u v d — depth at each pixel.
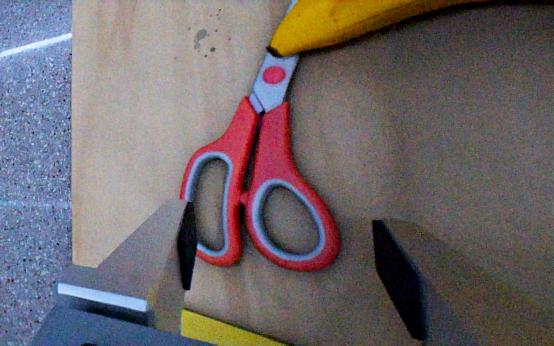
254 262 0.266
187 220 0.155
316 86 0.264
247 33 0.293
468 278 0.113
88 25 0.379
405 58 0.244
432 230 0.226
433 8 0.231
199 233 0.288
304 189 0.248
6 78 1.655
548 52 0.217
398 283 0.127
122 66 0.348
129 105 0.337
